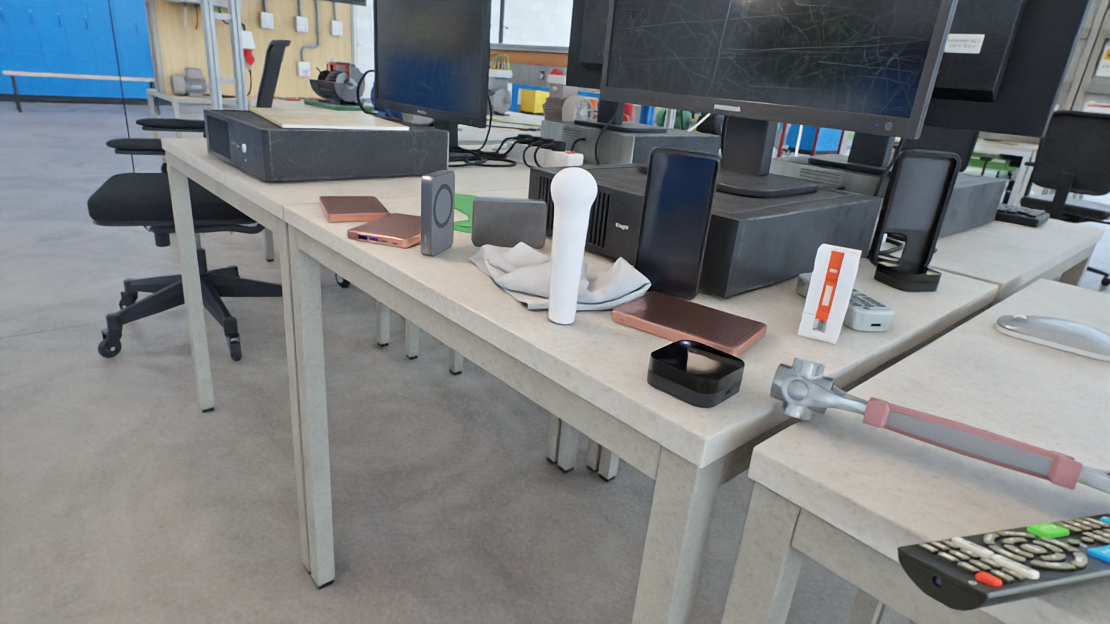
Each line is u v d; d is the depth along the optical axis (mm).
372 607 1196
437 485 1556
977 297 823
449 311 662
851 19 756
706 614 1246
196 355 1706
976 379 570
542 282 667
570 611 1225
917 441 457
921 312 740
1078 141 3731
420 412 1871
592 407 525
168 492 1451
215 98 3371
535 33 14208
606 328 612
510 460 1680
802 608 1281
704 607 1262
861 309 658
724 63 891
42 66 8514
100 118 7586
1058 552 321
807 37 799
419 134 1278
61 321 2251
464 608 1211
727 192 848
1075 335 650
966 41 1119
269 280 2819
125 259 2924
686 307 652
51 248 2984
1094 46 4607
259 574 1248
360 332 2373
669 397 489
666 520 484
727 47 883
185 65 4296
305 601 1196
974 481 414
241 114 1302
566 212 568
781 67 831
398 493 1515
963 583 294
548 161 1606
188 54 4287
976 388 552
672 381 488
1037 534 346
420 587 1251
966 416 500
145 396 1829
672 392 490
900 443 452
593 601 1253
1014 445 399
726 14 875
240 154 1186
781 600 458
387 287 769
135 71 9203
